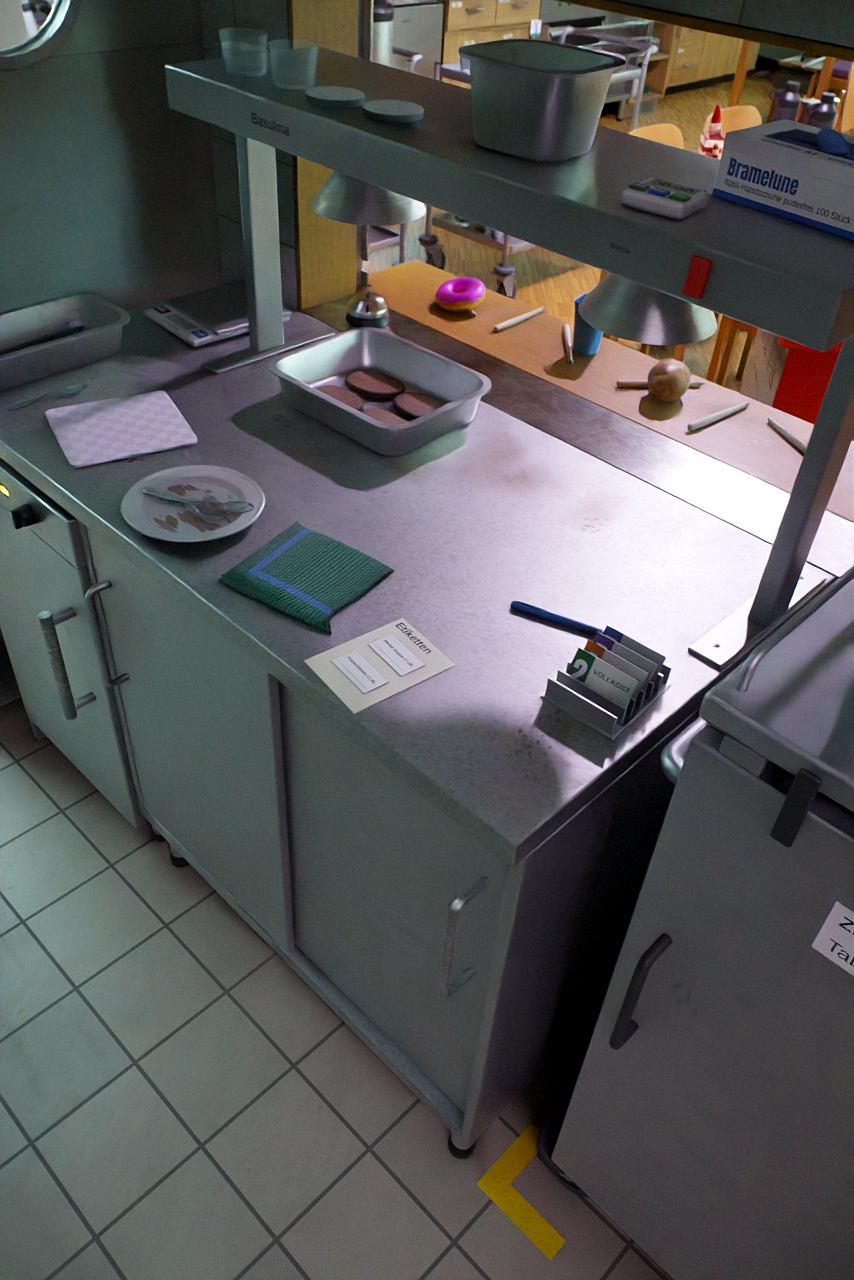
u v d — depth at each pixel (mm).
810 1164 1032
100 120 1841
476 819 1041
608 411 1742
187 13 1849
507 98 1150
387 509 1465
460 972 1328
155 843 2119
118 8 1762
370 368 1814
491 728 1134
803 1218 1084
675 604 1330
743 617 1307
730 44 8117
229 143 1924
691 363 4113
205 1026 1816
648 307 1175
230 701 1419
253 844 1613
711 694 844
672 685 1207
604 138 1284
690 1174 1213
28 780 2230
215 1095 1722
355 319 1945
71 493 1450
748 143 1065
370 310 1931
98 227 1943
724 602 1340
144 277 2066
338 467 1547
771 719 823
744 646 1263
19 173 1791
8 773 2243
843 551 1450
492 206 1153
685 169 1195
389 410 1696
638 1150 1279
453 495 1505
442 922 1299
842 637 912
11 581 1860
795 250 994
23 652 2020
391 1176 1638
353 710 1141
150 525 1374
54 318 1818
